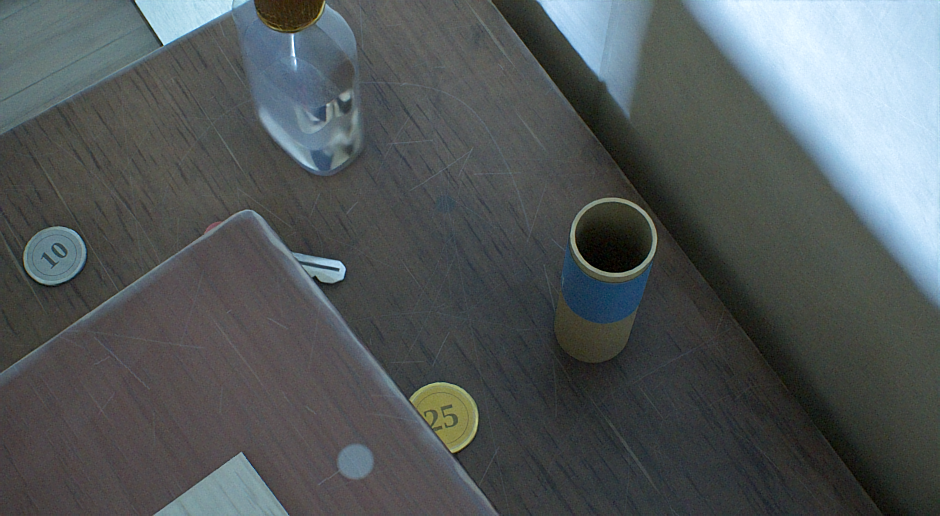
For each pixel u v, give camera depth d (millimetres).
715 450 510
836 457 510
